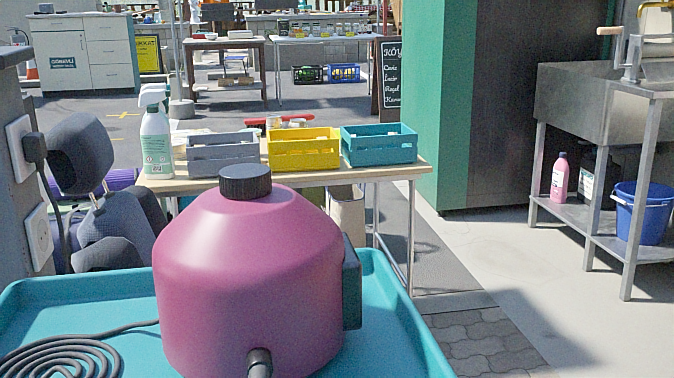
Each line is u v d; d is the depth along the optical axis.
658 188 2.582
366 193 3.723
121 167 4.370
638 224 2.301
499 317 2.315
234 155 1.915
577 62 2.937
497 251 2.884
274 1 9.626
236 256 0.537
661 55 2.289
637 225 2.301
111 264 1.201
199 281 0.533
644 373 1.968
